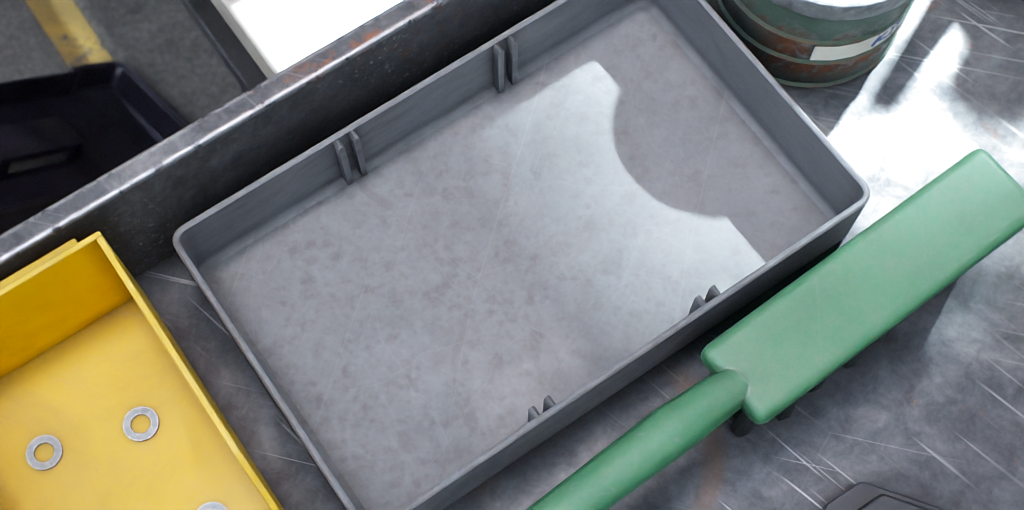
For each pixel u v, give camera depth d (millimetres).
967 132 669
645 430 543
